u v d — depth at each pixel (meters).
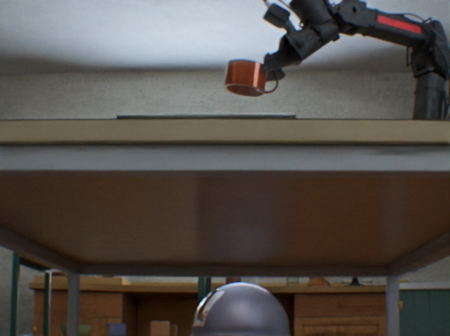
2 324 5.074
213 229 1.424
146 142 0.808
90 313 4.440
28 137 0.808
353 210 1.214
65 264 1.948
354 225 1.370
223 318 2.486
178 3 4.354
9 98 5.456
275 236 1.512
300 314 4.412
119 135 0.807
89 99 5.437
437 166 0.803
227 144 0.814
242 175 0.826
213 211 1.229
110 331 3.117
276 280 5.109
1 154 0.815
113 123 0.810
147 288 4.420
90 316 4.435
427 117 1.572
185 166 0.808
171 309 5.047
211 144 0.815
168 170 0.808
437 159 0.805
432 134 0.801
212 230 1.436
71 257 1.948
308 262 2.003
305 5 1.482
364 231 1.444
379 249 1.728
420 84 1.623
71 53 5.113
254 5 4.379
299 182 1.004
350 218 1.292
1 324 5.074
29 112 5.426
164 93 5.433
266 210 1.217
